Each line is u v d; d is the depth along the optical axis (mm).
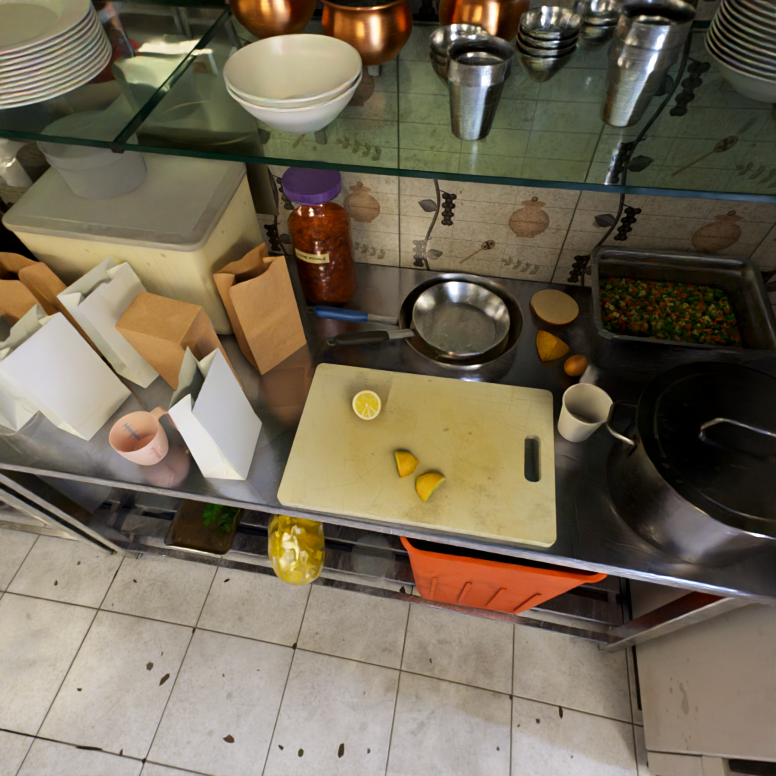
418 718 1463
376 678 1521
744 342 1010
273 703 1495
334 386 1050
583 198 1057
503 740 1431
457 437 973
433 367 1096
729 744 1036
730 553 780
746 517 698
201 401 782
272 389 1075
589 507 908
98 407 1016
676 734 1234
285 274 976
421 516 886
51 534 1682
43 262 954
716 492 716
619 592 1510
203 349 930
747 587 828
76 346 930
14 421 1027
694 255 1068
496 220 1138
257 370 1102
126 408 1058
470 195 1098
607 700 1478
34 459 996
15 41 663
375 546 1607
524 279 1263
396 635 1584
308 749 1432
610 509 905
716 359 977
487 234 1173
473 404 1015
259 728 1462
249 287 925
